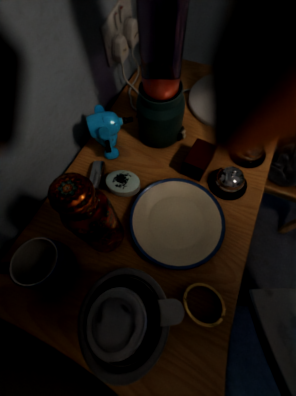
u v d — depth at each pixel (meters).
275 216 1.402
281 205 1.433
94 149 0.555
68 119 0.505
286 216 1.399
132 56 0.636
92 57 0.509
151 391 0.347
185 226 0.448
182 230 0.444
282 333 0.413
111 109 0.615
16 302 0.407
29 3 0.361
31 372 0.403
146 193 0.474
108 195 0.495
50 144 0.480
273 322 0.419
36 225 0.470
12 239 0.480
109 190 0.500
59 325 0.387
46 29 0.389
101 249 0.406
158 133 0.494
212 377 0.351
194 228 0.445
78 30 0.450
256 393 1.066
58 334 0.382
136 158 0.537
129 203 0.483
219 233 0.427
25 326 0.391
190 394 0.345
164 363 0.358
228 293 0.396
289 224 1.244
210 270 0.414
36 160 0.459
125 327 0.206
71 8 0.425
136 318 0.206
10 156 0.399
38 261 0.416
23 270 0.376
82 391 0.417
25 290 0.415
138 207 0.461
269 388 1.073
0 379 0.373
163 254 0.418
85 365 0.363
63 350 0.372
